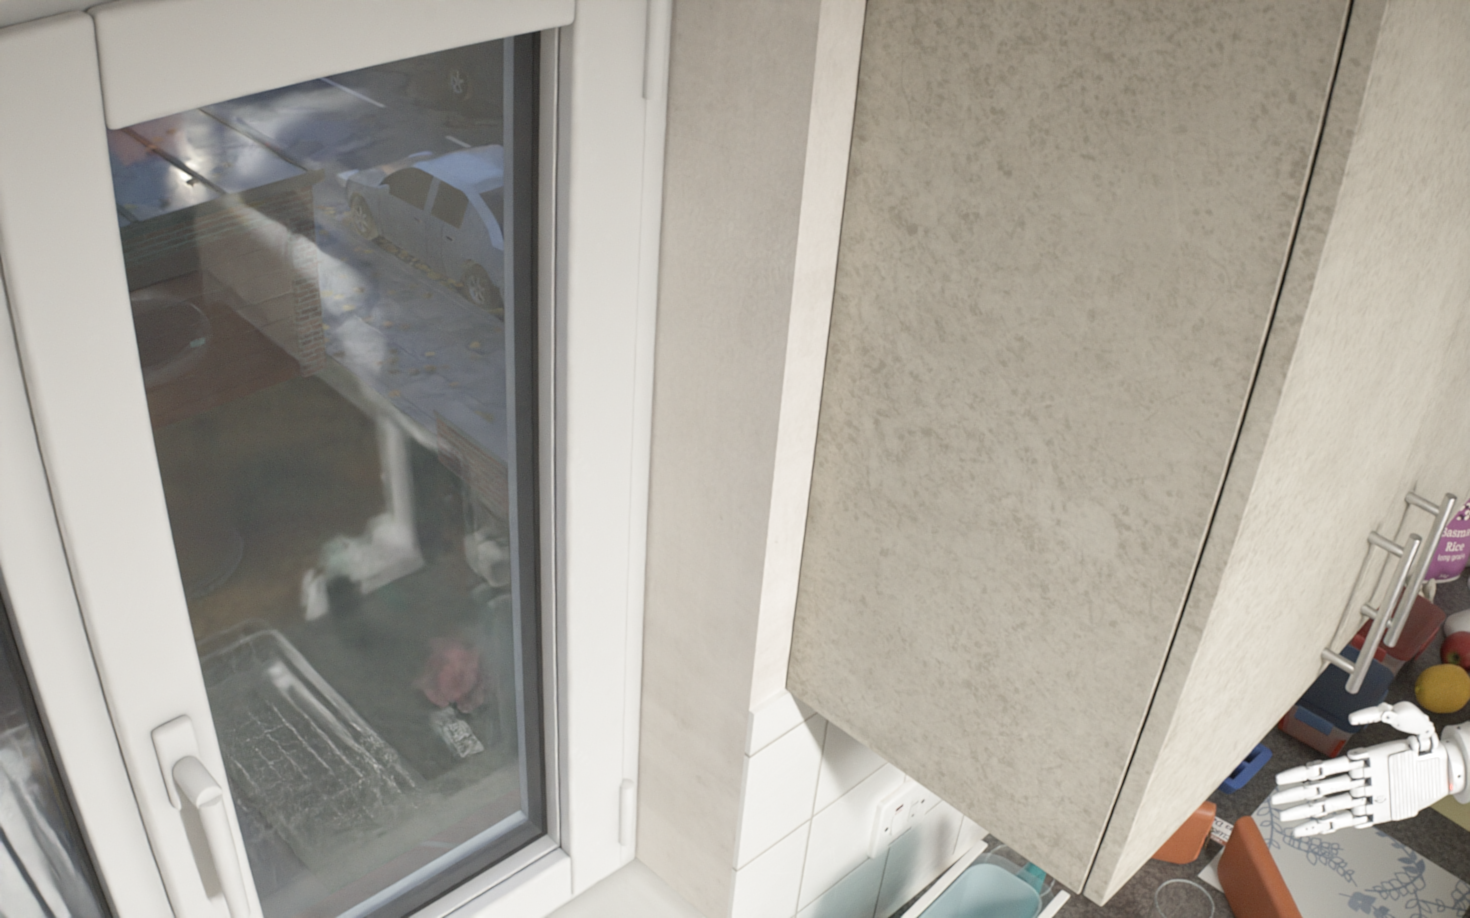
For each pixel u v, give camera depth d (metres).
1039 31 0.735
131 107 0.619
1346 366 0.785
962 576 0.937
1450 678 1.847
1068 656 0.891
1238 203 0.686
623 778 1.258
